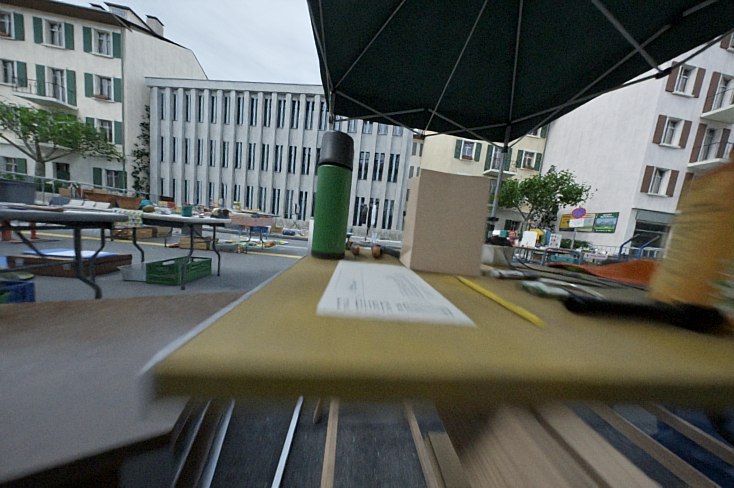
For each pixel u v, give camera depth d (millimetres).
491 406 105
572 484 78
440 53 1395
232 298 742
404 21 1271
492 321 166
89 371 368
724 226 203
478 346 125
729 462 546
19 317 499
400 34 1327
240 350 98
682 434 658
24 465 234
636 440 570
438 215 346
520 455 95
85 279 1026
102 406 309
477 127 1823
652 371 119
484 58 1417
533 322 172
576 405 111
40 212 813
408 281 264
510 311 195
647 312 196
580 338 152
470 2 1165
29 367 363
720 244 204
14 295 1079
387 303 179
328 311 150
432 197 345
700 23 849
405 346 117
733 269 199
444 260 346
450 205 348
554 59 1294
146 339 470
